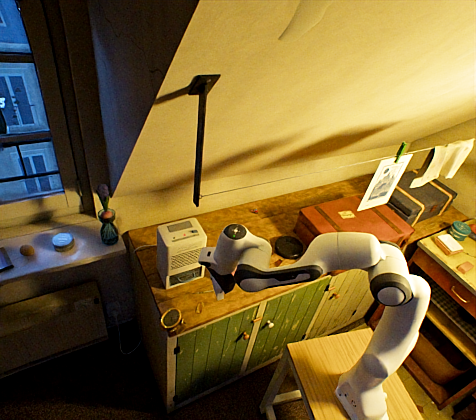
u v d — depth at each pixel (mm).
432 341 2370
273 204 1984
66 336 1731
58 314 1609
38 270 1285
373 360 1074
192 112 736
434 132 2211
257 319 1612
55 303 1581
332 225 1676
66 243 1357
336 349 1490
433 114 1541
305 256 980
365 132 1544
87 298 1635
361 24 548
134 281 1822
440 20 608
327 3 462
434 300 1989
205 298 1430
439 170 1271
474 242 1960
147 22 571
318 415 1272
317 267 960
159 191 1603
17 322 1520
